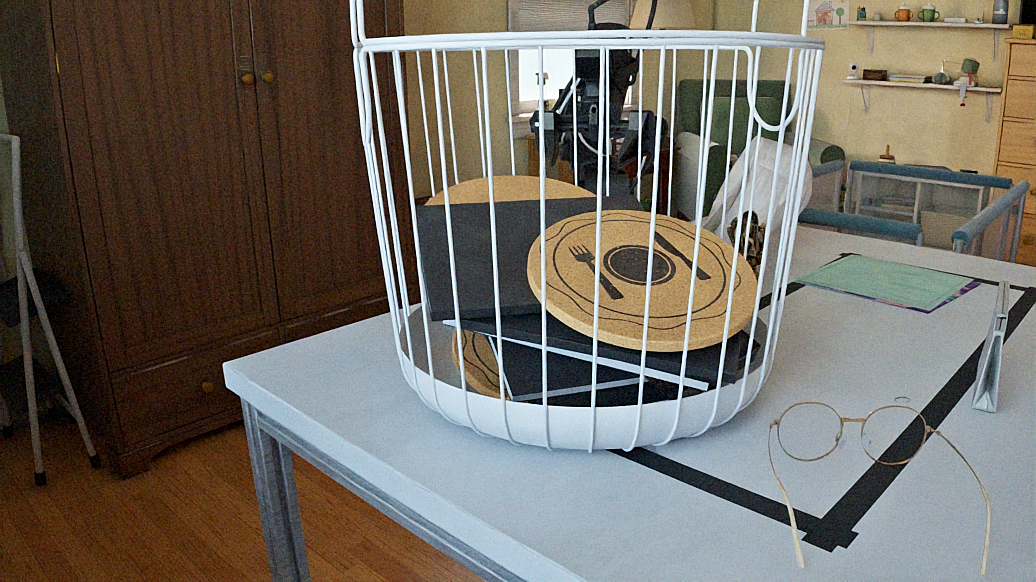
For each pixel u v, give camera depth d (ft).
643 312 1.955
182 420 6.866
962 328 2.800
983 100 12.994
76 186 5.769
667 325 1.917
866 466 1.873
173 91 6.231
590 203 2.472
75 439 7.217
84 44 5.598
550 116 3.101
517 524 1.682
